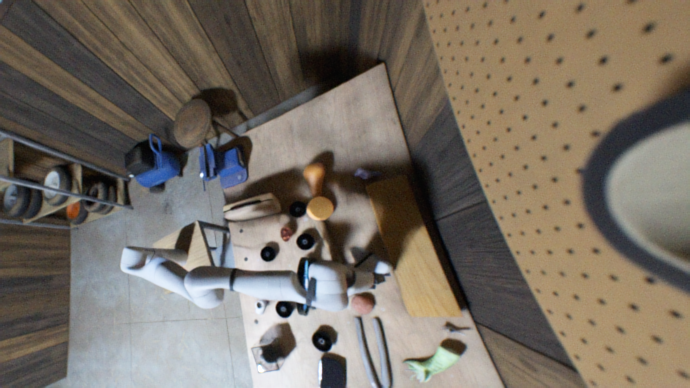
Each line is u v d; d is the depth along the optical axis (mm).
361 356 682
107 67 1372
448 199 535
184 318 2082
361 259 566
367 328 680
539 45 260
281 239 829
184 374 2018
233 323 1834
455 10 363
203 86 1570
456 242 557
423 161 609
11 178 1718
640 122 154
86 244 2978
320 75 1646
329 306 446
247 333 858
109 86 1488
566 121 248
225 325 1868
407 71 604
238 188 942
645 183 168
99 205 2464
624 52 208
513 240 345
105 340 2585
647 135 153
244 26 1257
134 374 2311
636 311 245
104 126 1816
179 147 2204
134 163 1898
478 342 583
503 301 462
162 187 2322
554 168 268
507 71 295
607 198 176
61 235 3089
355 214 722
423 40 512
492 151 338
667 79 192
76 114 1678
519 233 331
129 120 1783
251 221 897
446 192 535
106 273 2716
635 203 171
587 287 275
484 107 336
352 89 769
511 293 434
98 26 1186
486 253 463
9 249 2631
